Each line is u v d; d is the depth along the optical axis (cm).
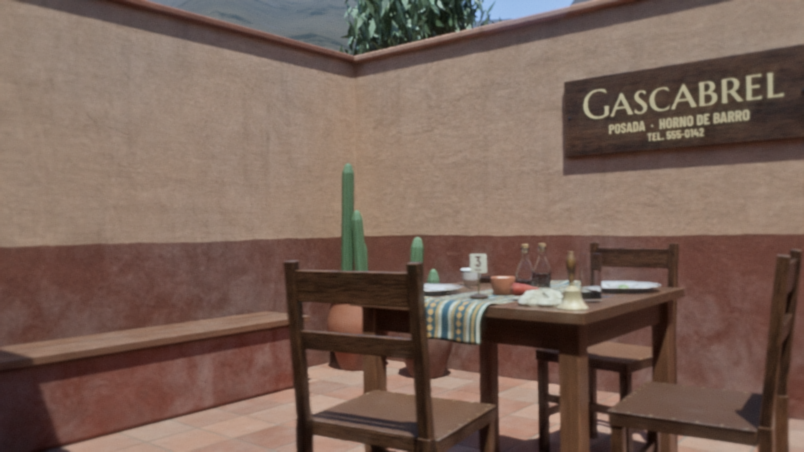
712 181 364.0
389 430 178.3
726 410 192.0
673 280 288.0
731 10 357.4
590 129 403.2
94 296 367.0
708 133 361.6
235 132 440.2
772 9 345.2
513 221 440.7
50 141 350.5
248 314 440.4
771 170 346.1
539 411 289.7
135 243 385.7
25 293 340.0
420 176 488.3
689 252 371.7
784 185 342.5
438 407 200.2
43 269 346.8
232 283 436.6
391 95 504.8
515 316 193.1
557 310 186.7
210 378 375.8
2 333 331.6
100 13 371.9
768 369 171.8
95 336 357.8
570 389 185.8
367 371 232.9
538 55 428.4
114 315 375.6
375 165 515.3
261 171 456.1
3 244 332.6
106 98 373.9
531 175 432.2
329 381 441.2
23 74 340.8
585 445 186.7
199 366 370.5
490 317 198.5
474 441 312.8
